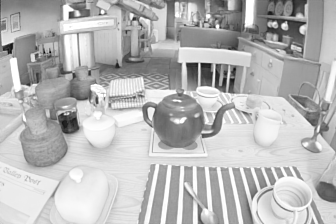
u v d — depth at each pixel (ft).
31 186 1.261
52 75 2.795
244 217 1.130
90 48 4.425
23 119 1.812
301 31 5.070
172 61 16.728
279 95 5.617
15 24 15.064
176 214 1.188
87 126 1.710
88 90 2.794
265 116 1.940
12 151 1.640
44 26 15.267
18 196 1.144
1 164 1.403
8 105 2.511
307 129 2.139
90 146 1.836
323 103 1.594
